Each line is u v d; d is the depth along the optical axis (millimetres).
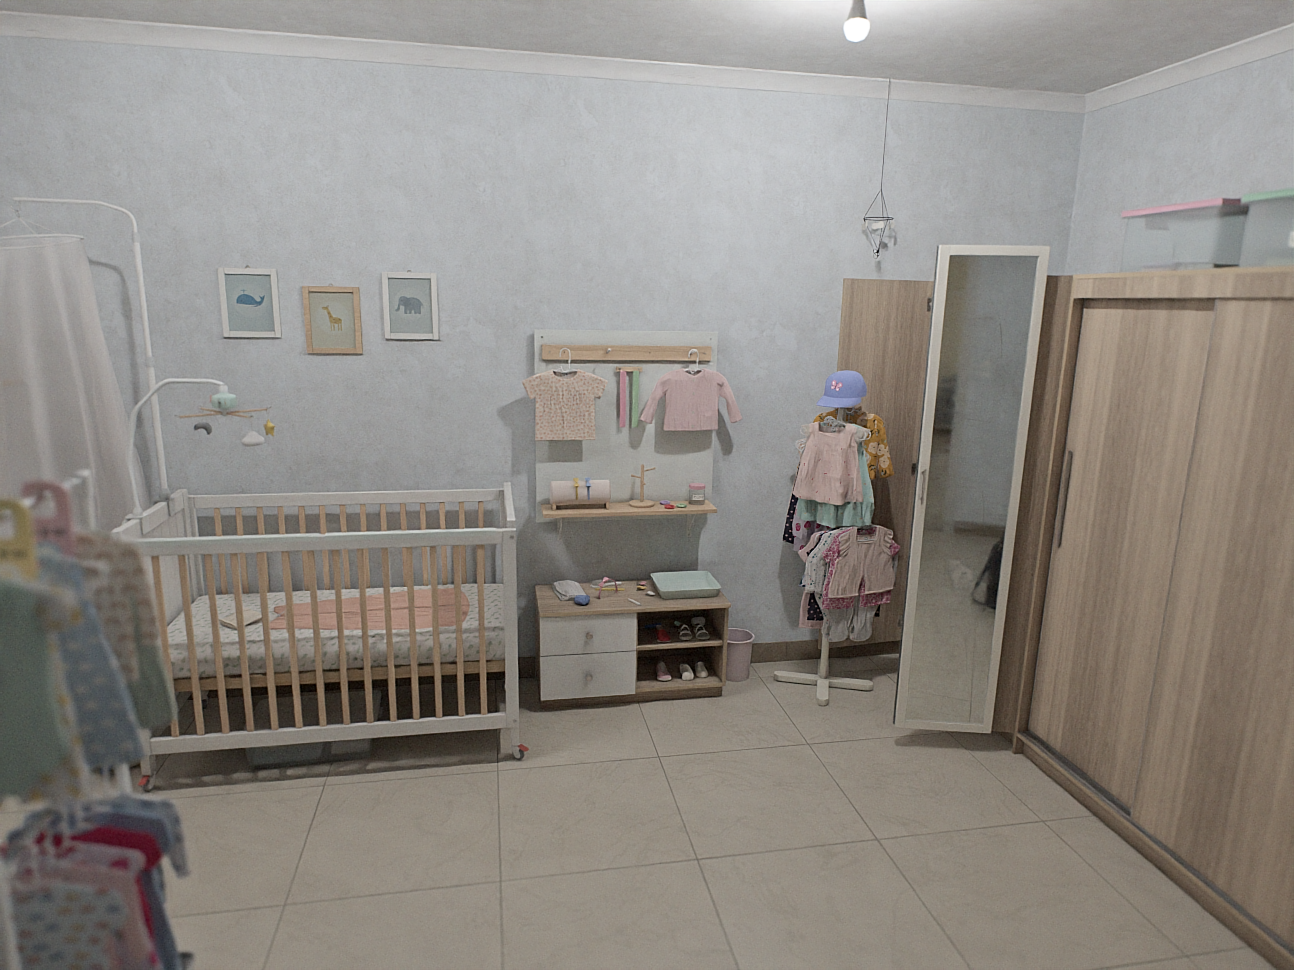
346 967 2126
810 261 3604
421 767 3038
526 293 3407
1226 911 2329
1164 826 2506
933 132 3581
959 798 2914
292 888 2405
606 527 3695
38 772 1350
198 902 2342
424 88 3169
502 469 3549
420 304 3332
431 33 2963
